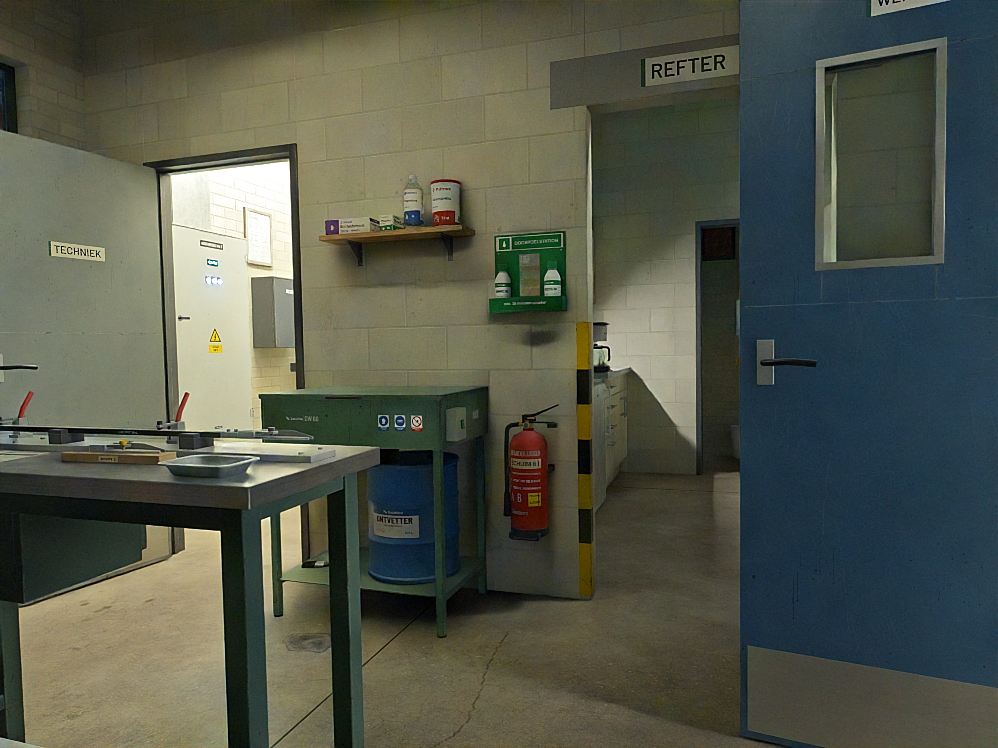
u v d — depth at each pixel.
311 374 3.290
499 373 2.987
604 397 4.579
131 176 3.381
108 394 3.280
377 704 2.092
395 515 2.682
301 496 1.324
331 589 1.493
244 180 4.873
